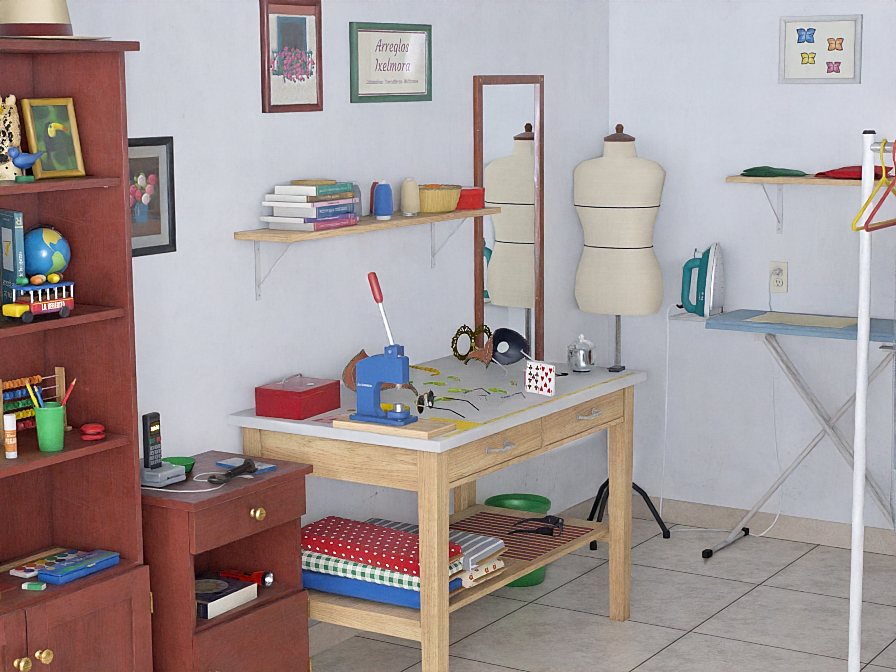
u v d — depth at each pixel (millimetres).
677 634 5215
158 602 4115
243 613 4229
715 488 6412
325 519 4816
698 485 6449
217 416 4610
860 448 3896
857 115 5928
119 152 3811
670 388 6458
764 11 6060
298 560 4413
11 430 3680
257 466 4322
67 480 4039
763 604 5504
